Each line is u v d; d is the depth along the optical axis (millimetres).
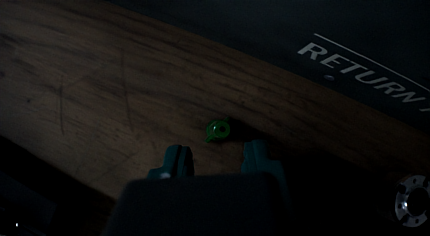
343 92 231
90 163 215
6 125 210
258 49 212
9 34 213
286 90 233
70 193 206
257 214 56
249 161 140
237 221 55
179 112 224
